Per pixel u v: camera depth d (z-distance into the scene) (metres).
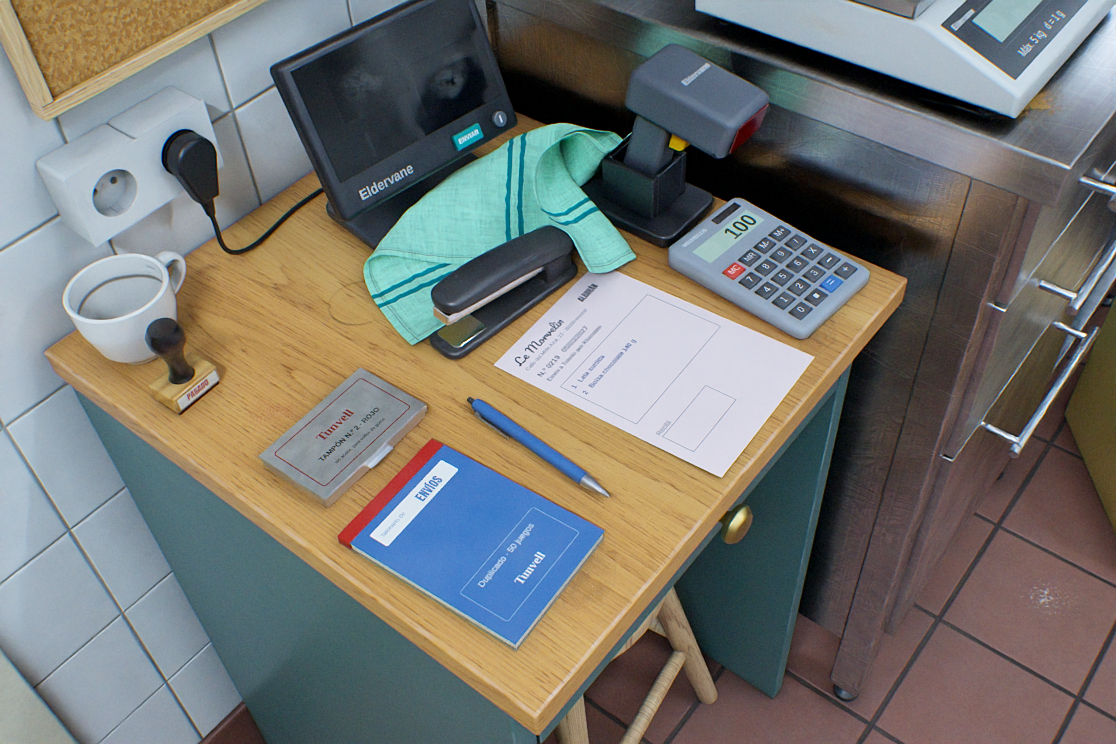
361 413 0.841
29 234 0.873
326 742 1.200
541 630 0.723
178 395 0.854
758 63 0.927
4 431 0.936
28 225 0.867
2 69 0.795
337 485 0.795
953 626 1.556
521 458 0.822
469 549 0.758
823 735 1.454
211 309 0.949
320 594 0.850
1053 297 1.186
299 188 1.061
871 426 1.128
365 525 0.776
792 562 1.261
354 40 0.905
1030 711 1.464
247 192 1.032
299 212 1.036
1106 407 1.656
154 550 1.148
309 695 1.106
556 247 0.917
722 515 0.809
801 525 1.206
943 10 0.846
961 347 0.978
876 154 0.921
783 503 1.202
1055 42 0.859
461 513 0.779
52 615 1.074
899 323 1.018
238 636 1.156
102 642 1.148
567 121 1.143
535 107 1.162
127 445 0.958
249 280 0.973
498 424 0.836
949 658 1.522
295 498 0.806
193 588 1.155
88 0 0.807
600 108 1.100
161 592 1.186
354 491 0.808
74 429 0.994
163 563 1.168
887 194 0.939
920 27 0.835
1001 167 0.840
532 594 0.732
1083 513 1.674
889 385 1.075
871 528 1.229
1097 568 1.608
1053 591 1.585
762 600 1.354
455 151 0.984
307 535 0.783
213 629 1.223
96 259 0.931
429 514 0.780
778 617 1.354
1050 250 1.028
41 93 0.804
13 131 0.823
